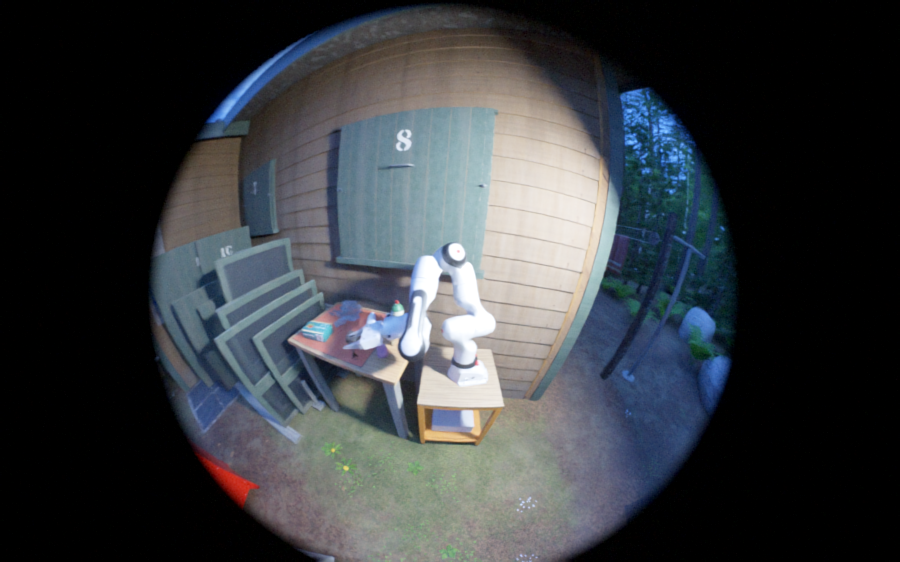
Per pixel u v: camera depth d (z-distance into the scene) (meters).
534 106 0.563
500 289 1.064
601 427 1.015
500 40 0.343
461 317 0.789
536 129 0.628
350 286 1.285
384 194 0.898
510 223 0.892
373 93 0.644
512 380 1.372
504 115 0.633
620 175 0.583
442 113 0.645
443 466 0.906
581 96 0.440
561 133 0.601
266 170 0.913
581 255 0.866
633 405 1.106
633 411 1.042
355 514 0.497
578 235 0.824
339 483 0.662
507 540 0.387
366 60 0.493
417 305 0.631
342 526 0.395
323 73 0.529
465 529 0.489
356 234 1.035
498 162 0.765
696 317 1.510
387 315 0.751
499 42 0.354
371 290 1.257
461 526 0.509
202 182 0.587
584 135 0.565
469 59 0.464
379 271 1.178
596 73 0.298
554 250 0.897
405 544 0.376
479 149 0.711
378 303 1.297
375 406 1.307
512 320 1.129
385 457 0.921
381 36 0.344
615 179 0.606
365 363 0.782
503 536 0.418
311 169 0.927
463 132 0.682
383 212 0.946
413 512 0.586
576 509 0.458
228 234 0.931
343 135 0.756
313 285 1.188
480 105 0.624
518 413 1.310
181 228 0.513
